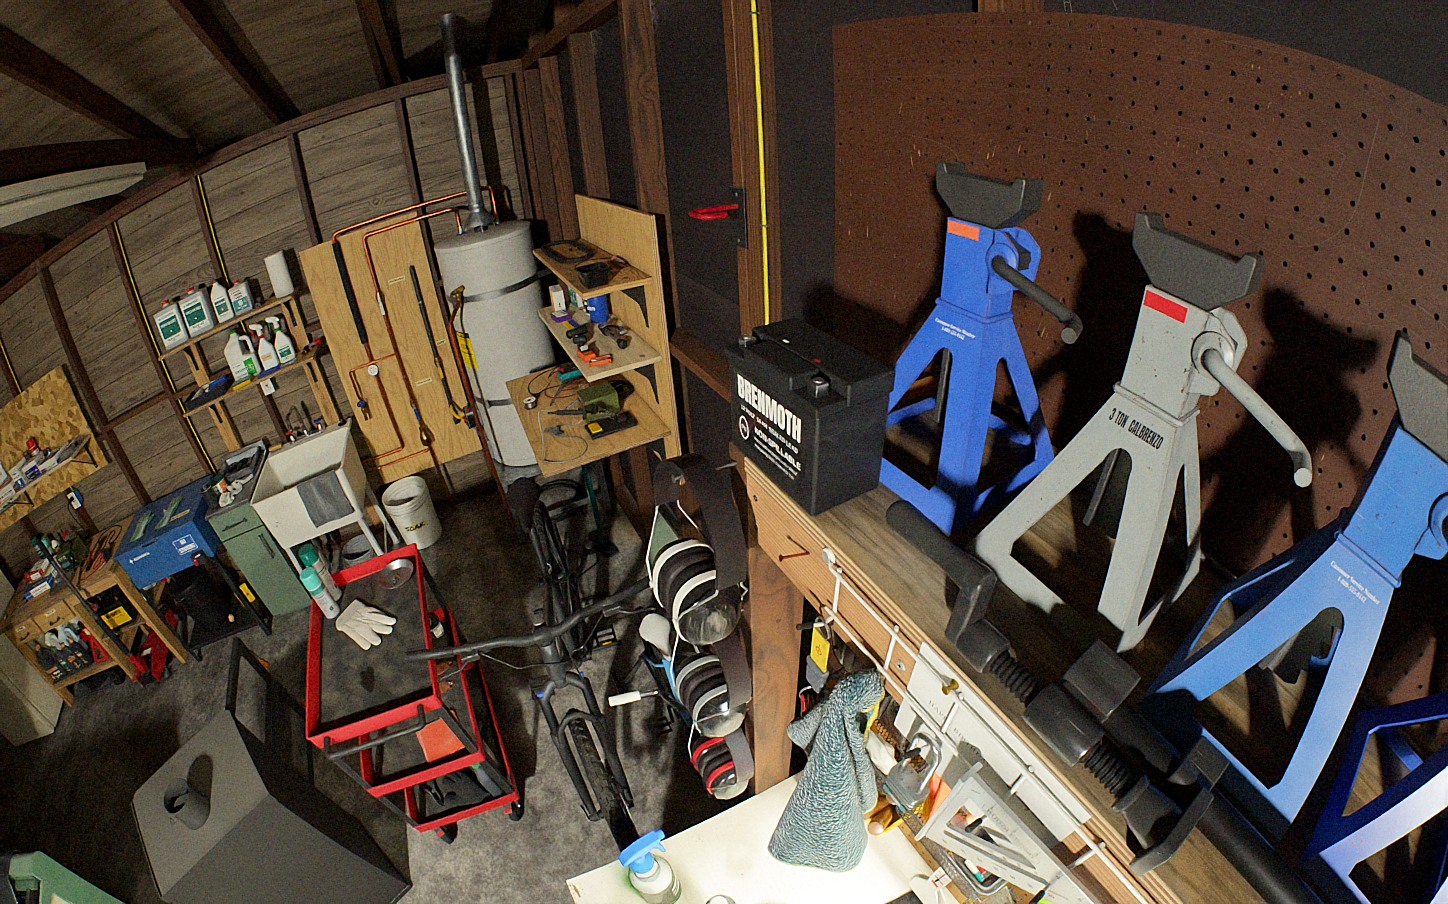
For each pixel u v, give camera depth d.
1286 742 0.250
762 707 0.918
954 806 0.382
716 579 0.579
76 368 1.709
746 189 1.040
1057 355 0.557
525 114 2.511
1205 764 0.229
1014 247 0.388
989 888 0.600
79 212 1.444
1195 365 0.276
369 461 3.045
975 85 0.496
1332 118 0.181
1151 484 0.323
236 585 2.405
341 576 1.792
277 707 1.685
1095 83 0.371
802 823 0.495
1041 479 0.402
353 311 2.562
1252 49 0.214
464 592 2.921
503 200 2.798
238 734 1.213
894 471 0.532
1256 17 0.224
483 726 2.047
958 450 0.472
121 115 1.029
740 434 0.584
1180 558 0.418
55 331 1.566
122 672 2.212
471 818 1.890
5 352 1.327
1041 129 0.453
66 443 1.746
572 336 1.893
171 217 1.797
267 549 2.428
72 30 0.465
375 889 1.460
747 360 0.511
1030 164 0.486
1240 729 0.274
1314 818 0.194
